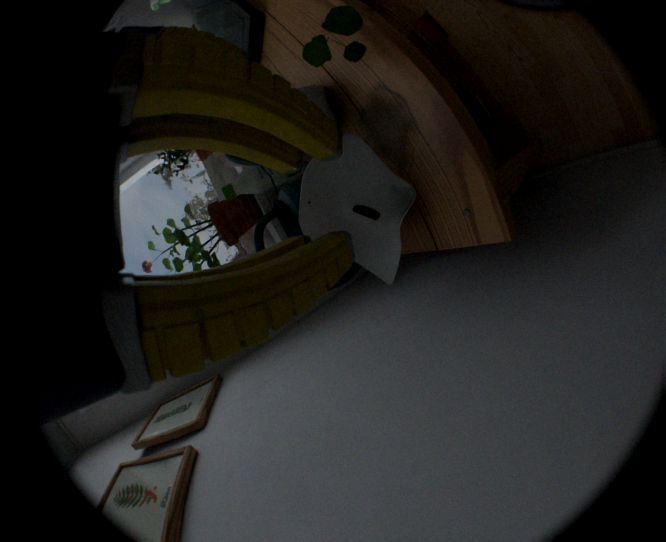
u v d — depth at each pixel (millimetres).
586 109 162
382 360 214
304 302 75
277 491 91
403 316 278
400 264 500
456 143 141
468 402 108
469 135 129
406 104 154
